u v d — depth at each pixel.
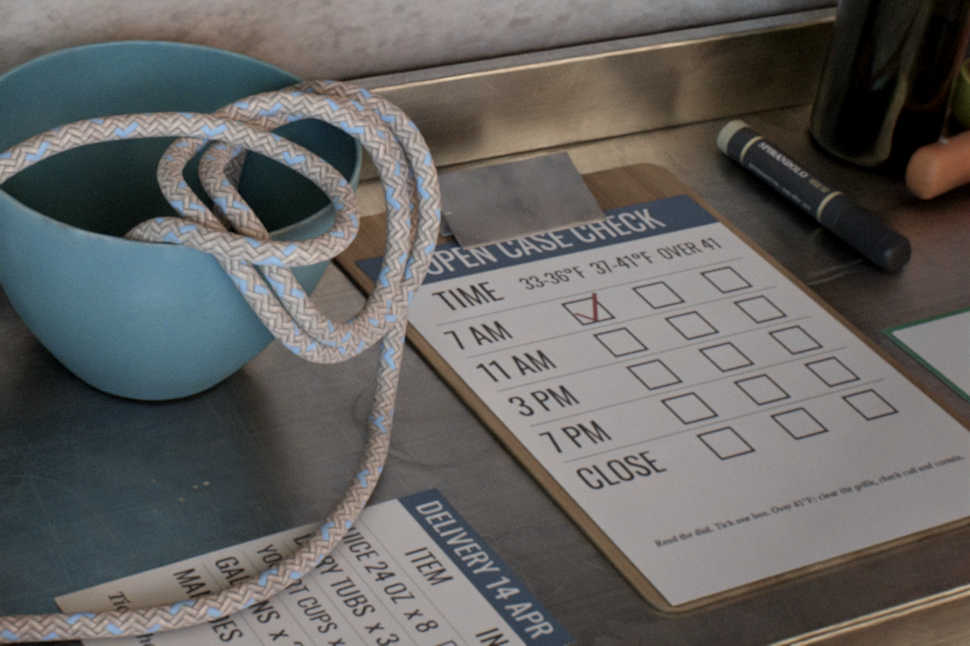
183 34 1.169
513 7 1.262
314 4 1.198
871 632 0.974
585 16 1.291
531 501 1.013
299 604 0.937
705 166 1.298
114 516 0.975
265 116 1.025
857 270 1.215
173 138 1.117
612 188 1.259
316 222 0.976
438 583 0.957
